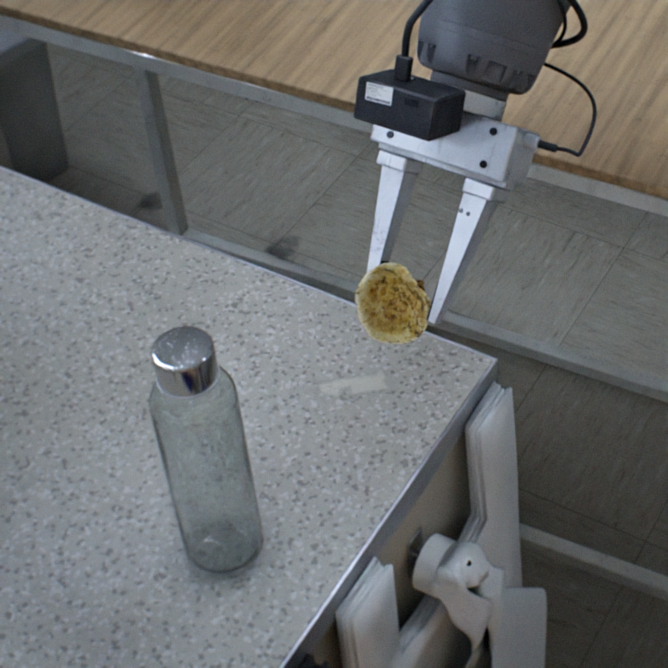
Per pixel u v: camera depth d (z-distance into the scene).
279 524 1.142
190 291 1.342
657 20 1.755
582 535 2.224
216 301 1.331
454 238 1.092
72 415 1.230
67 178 2.886
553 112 1.620
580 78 1.667
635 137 1.584
